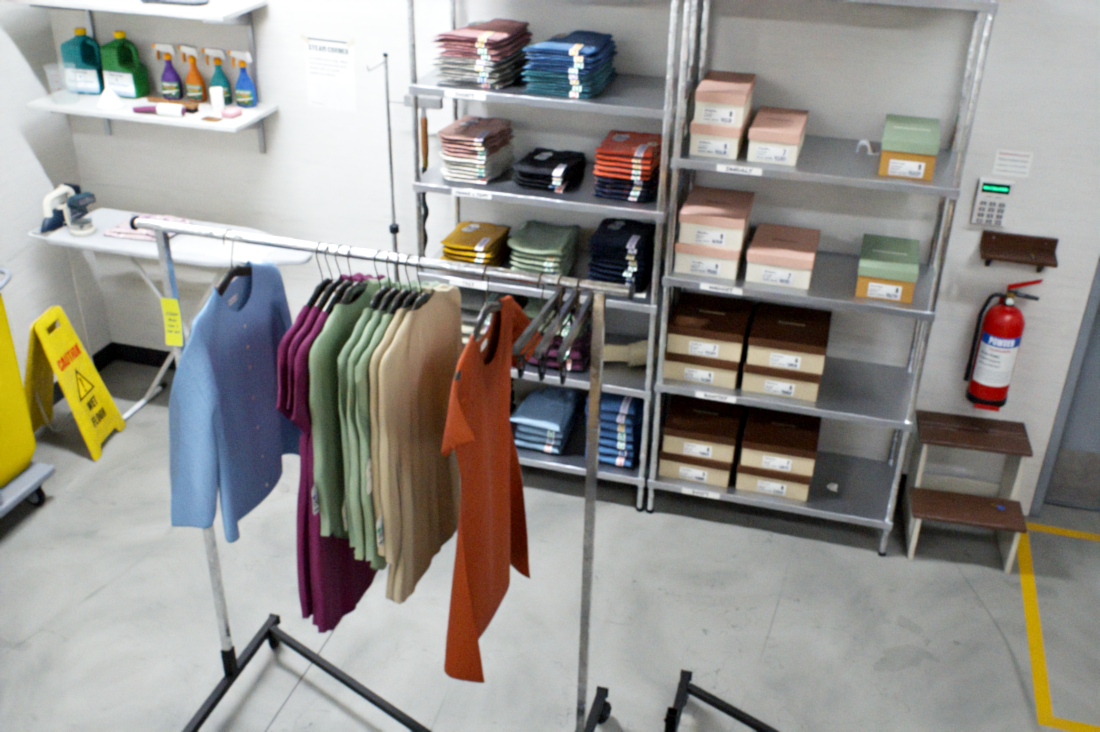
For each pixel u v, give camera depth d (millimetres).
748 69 4085
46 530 4372
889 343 4422
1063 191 3978
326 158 4735
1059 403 4340
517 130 4441
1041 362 4287
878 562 4311
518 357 2543
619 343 4637
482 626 3017
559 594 4107
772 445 4306
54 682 3669
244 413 2959
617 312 4691
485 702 3633
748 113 3956
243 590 4088
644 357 4429
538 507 4576
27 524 4403
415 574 2988
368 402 2620
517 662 3796
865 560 4320
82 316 5004
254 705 3600
